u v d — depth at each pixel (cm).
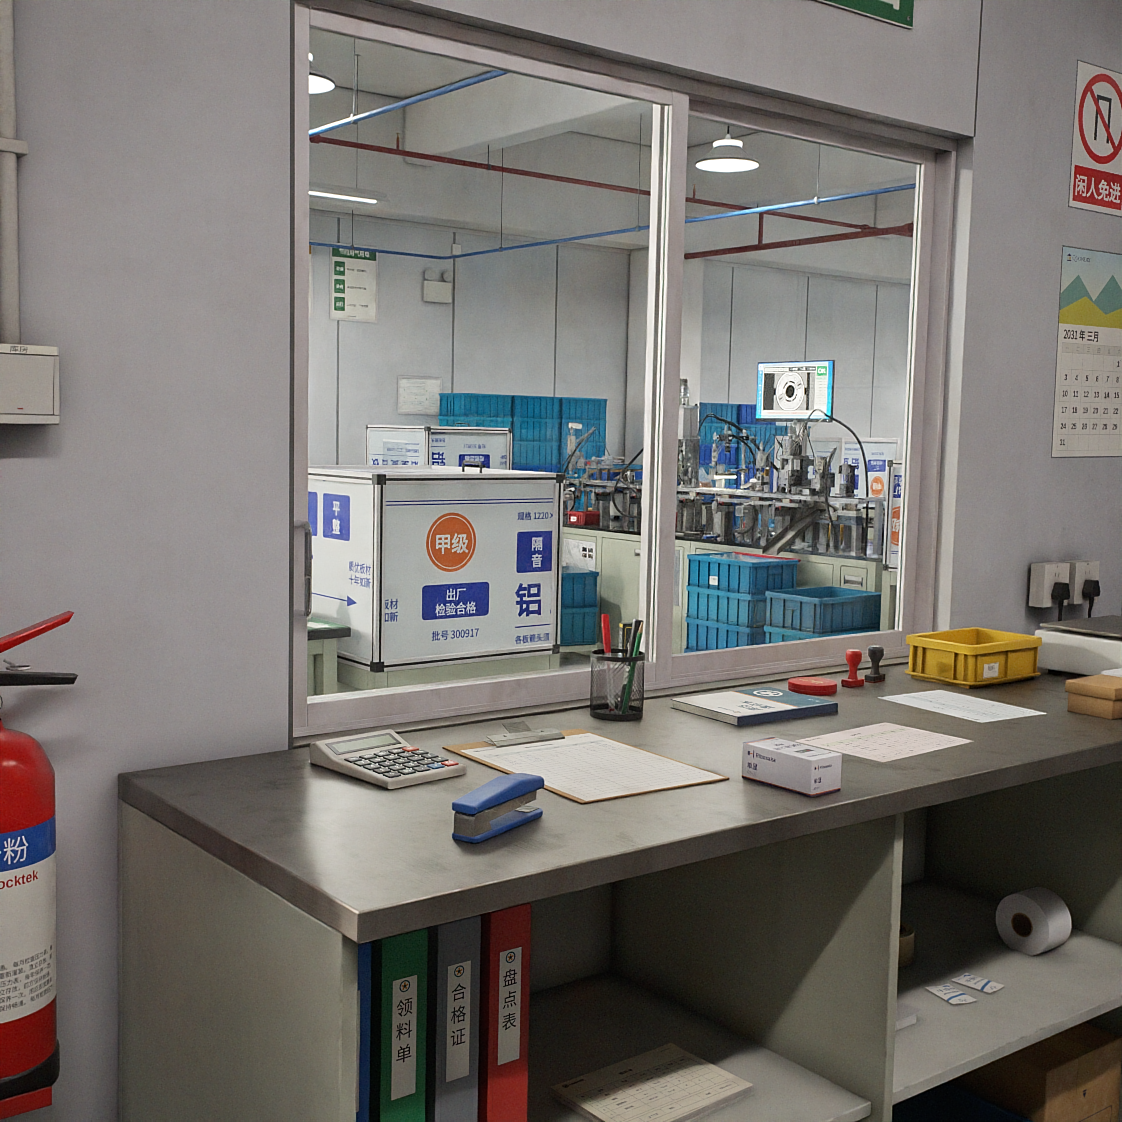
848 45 233.9
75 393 159.4
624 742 187.8
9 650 157.4
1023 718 210.2
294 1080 131.7
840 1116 172.4
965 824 256.6
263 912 135.7
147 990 160.9
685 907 202.1
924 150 259.2
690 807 156.2
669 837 144.5
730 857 194.2
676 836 144.9
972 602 269.4
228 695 174.4
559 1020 197.6
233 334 170.6
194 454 168.8
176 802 153.9
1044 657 249.6
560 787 162.3
